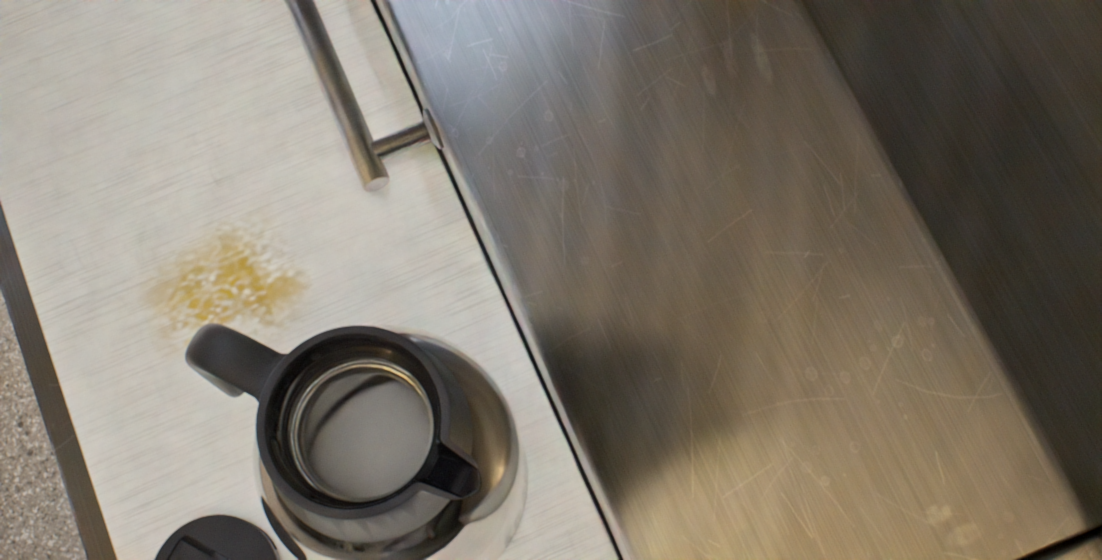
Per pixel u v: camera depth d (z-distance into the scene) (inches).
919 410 26.49
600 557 31.62
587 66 30.61
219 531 30.79
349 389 31.91
